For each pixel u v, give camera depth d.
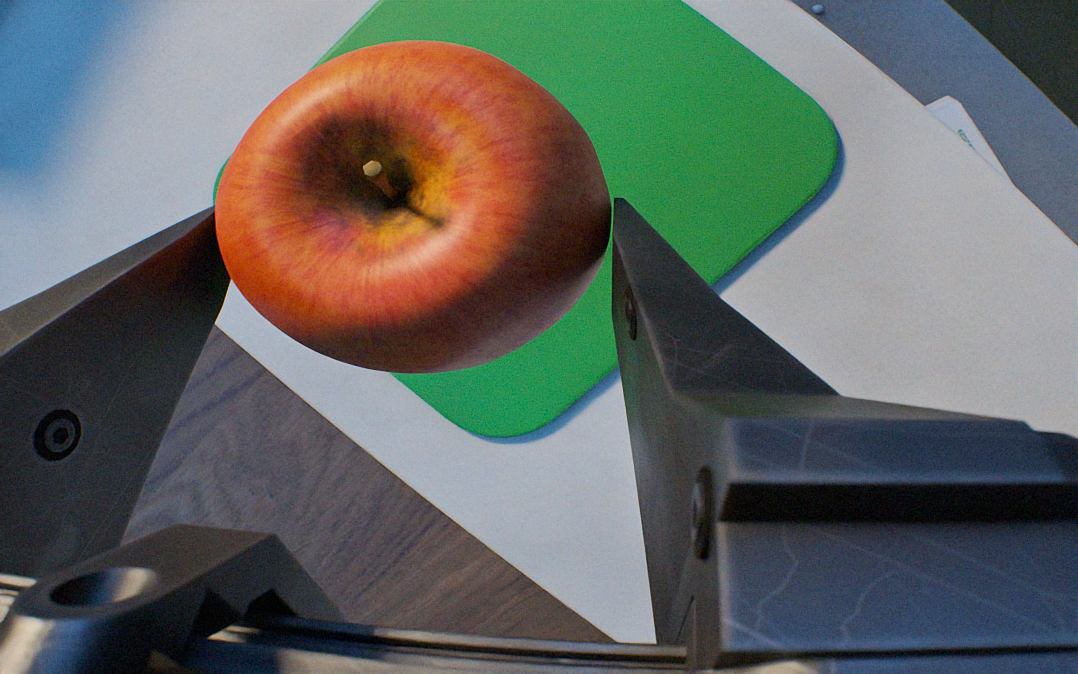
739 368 0.074
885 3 0.450
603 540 0.246
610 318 0.229
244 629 0.065
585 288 0.120
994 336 0.213
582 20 0.213
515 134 0.099
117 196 0.251
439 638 0.063
